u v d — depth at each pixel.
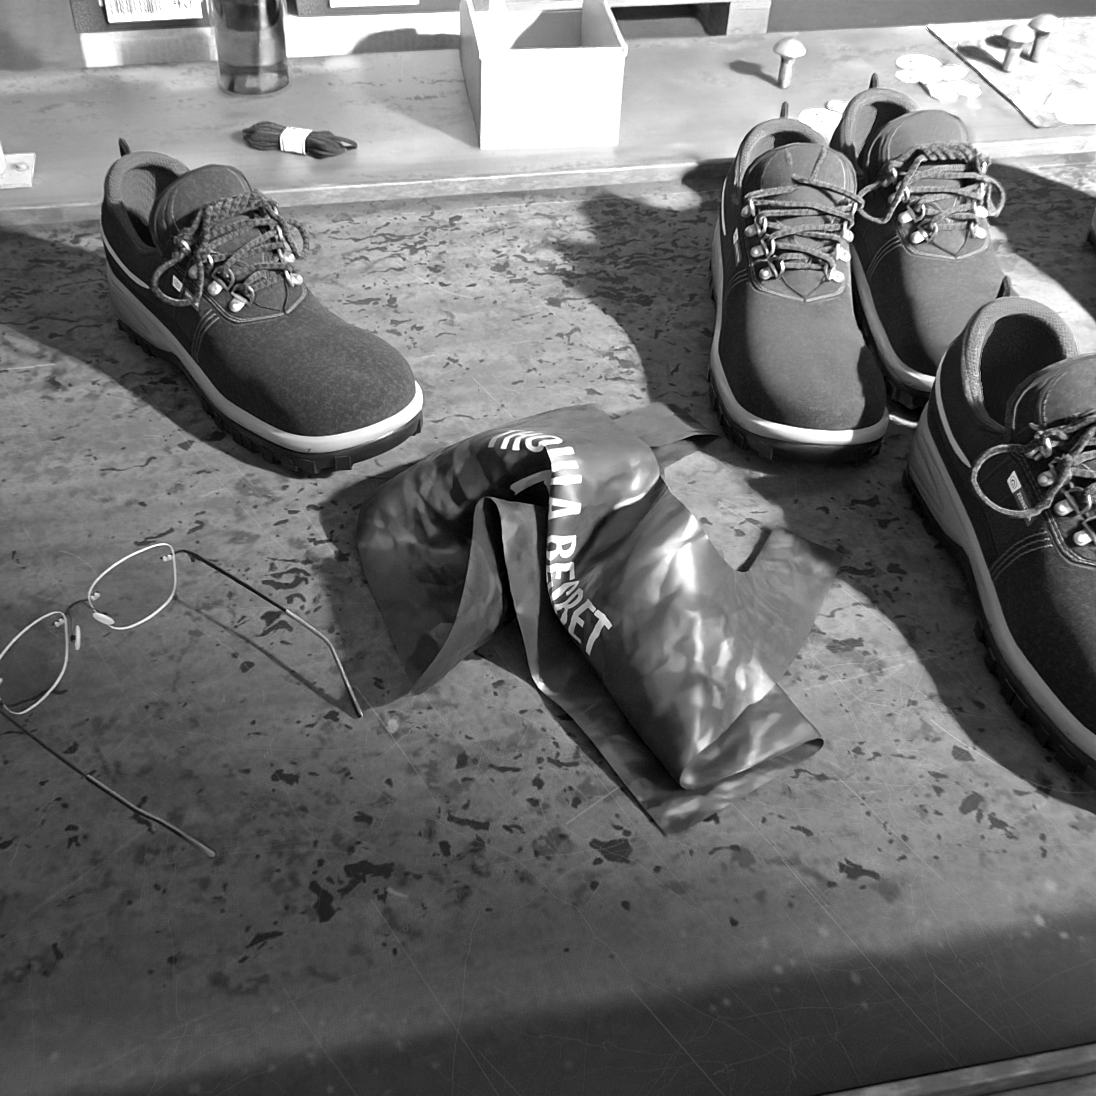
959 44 1.414
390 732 0.717
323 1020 0.597
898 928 0.641
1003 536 0.749
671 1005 0.608
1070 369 0.721
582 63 1.168
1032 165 1.223
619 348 0.987
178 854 0.657
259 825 0.671
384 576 0.799
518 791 0.692
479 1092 0.575
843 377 0.853
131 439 0.891
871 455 0.891
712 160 1.183
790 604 0.791
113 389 0.930
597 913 0.641
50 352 0.960
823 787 0.700
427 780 0.695
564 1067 0.585
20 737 0.707
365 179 1.162
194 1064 0.580
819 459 0.863
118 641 0.759
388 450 0.860
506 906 0.642
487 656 0.760
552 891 0.649
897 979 0.621
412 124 1.241
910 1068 0.590
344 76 1.312
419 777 0.696
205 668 0.746
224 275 0.855
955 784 0.705
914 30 1.444
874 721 0.734
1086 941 0.639
